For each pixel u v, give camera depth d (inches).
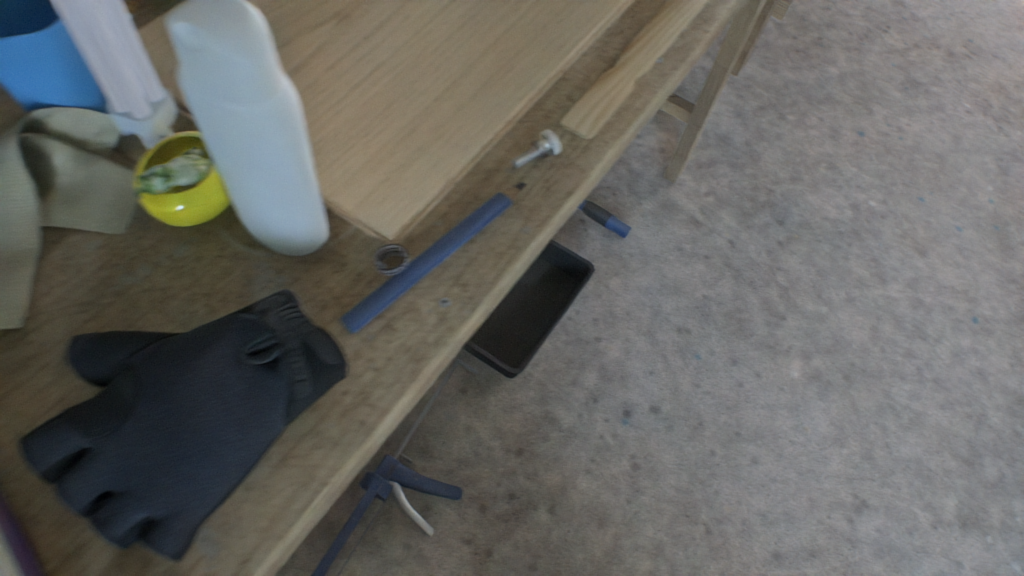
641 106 20.50
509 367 47.09
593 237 56.61
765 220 59.20
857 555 44.90
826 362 52.39
